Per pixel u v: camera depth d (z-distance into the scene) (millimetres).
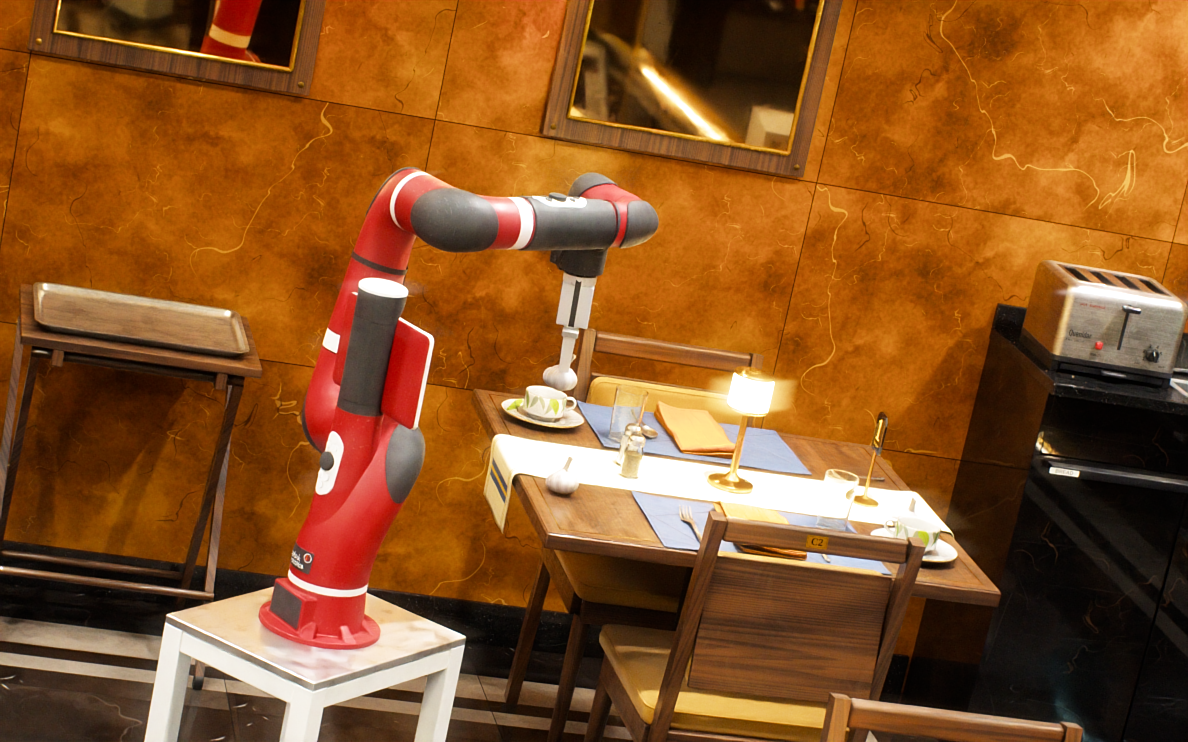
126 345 6145
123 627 6633
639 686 5592
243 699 6374
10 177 6492
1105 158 6963
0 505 6327
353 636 5037
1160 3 6878
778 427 7001
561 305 5389
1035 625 6801
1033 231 6981
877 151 6852
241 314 6679
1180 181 7016
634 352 6493
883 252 6925
